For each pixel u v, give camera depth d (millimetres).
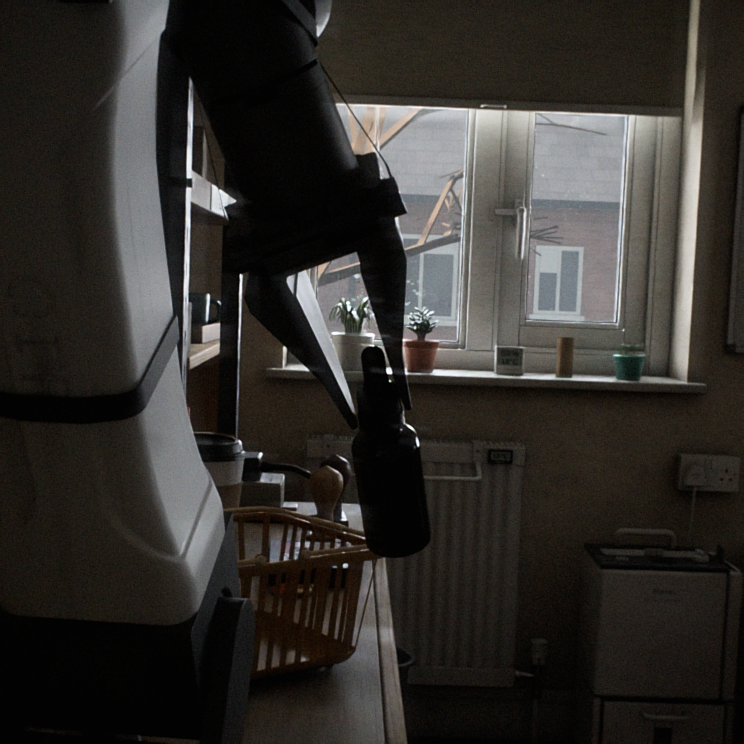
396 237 547
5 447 364
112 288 334
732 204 3073
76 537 377
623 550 3022
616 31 3136
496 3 3127
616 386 3072
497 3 3127
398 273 552
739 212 3059
